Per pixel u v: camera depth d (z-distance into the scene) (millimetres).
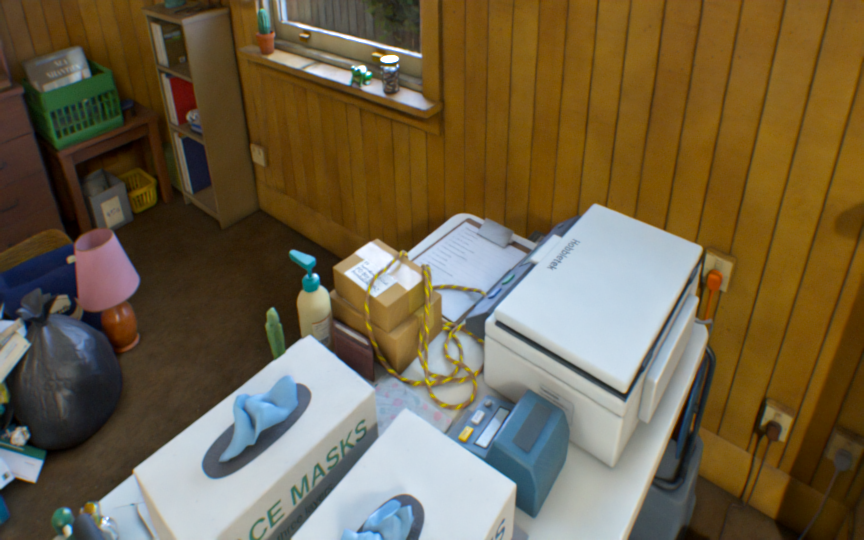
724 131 1397
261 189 3113
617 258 1052
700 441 1617
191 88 2998
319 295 1040
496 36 1762
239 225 3056
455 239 1407
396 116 2169
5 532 1640
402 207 2359
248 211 3131
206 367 2209
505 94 1815
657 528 1532
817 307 1382
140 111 3092
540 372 914
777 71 1268
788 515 1617
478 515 417
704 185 1480
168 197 3250
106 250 2083
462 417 956
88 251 2043
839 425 1437
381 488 436
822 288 1359
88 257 2048
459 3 1812
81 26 2977
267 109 2809
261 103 2829
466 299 1220
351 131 2415
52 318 1848
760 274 1457
